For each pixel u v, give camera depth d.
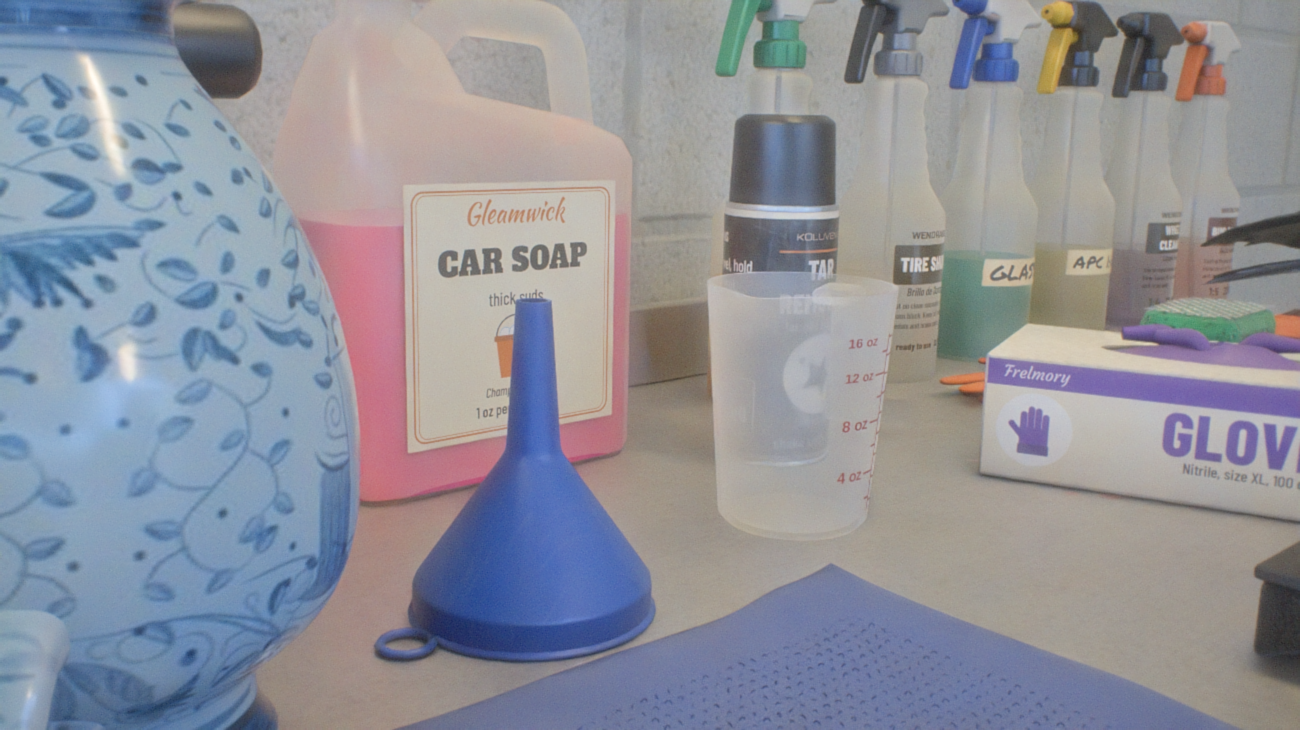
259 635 0.322
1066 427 0.666
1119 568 0.553
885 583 0.530
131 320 0.288
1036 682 0.431
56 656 0.282
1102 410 0.656
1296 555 0.464
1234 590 0.530
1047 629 0.485
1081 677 0.435
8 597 0.278
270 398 0.313
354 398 0.362
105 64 0.309
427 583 0.469
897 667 0.442
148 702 0.308
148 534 0.289
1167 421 0.642
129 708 0.306
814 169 0.677
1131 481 0.655
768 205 0.678
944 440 0.771
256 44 0.545
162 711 0.320
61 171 0.289
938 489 0.667
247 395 0.307
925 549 0.573
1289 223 0.862
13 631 0.278
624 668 0.435
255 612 0.316
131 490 0.286
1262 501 0.627
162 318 0.292
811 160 0.675
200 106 0.330
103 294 0.285
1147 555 0.571
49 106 0.295
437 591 0.462
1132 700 0.418
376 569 0.533
